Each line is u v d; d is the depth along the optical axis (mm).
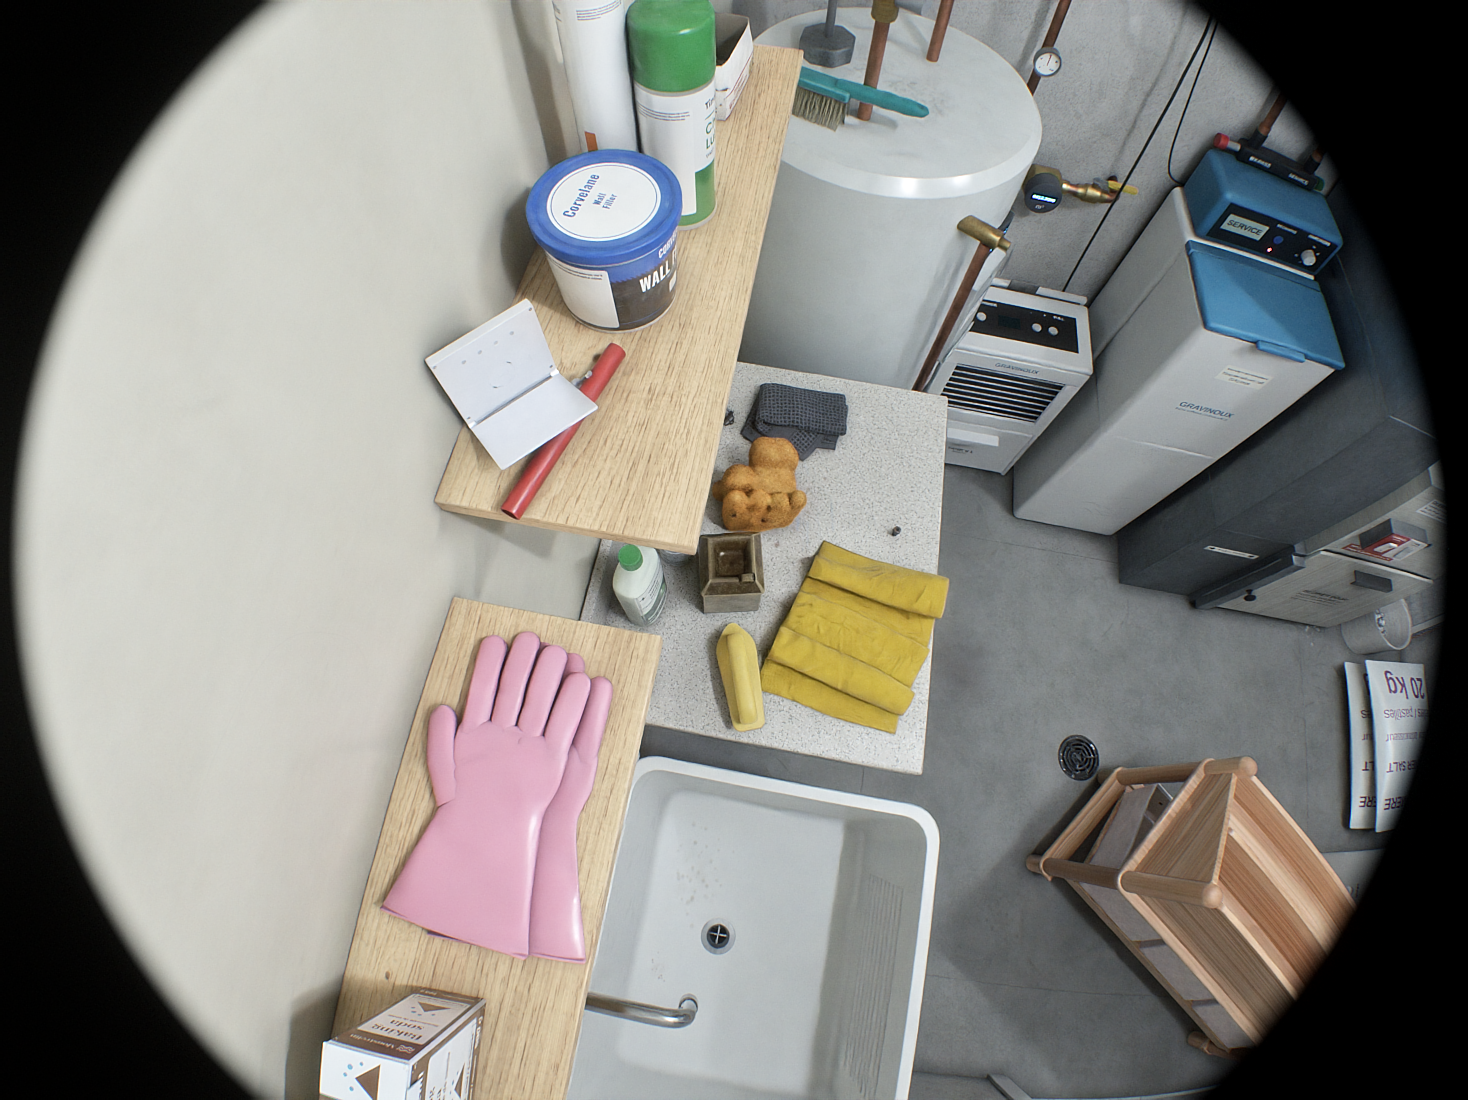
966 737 1812
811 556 1043
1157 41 1035
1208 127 1166
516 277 522
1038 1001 1559
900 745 938
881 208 926
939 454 1115
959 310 1111
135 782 230
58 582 186
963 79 992
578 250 423
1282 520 1438
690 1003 731
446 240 406
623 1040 1090
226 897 290
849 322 1170
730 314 520
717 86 577
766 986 1131
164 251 206
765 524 1024
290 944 348
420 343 402
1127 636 1923
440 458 457
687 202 526
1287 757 1784
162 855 246
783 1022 1108
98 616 206
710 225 556
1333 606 1740
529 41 446
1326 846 1679
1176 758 1789
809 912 1178
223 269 238
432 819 442
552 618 508
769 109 618
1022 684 1868
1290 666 1889
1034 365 1555
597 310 483
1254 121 1108
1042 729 1821
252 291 257
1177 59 1054
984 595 1966
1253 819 1288
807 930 1167
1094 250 1553
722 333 512
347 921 413
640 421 482
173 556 241
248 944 308
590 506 456
